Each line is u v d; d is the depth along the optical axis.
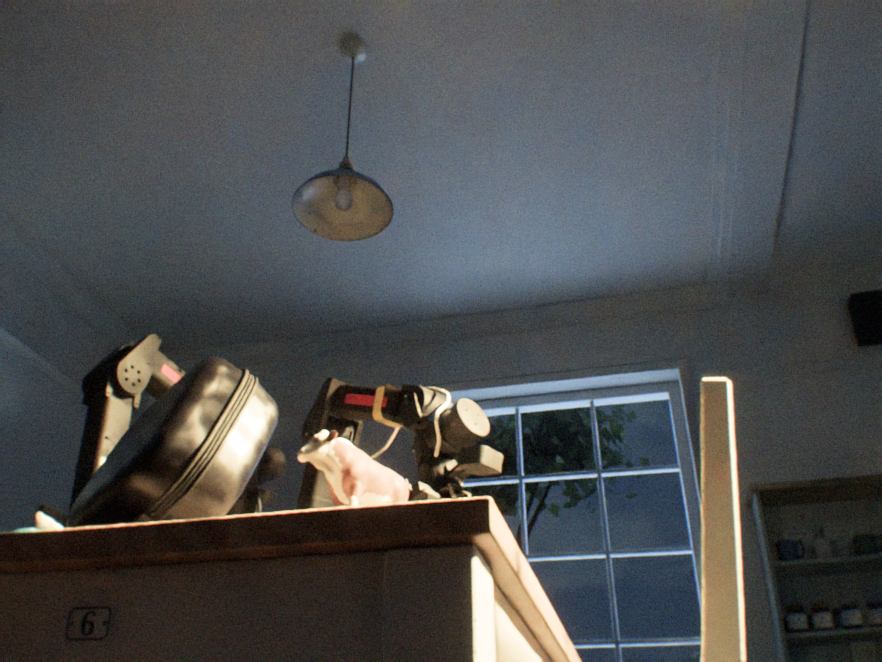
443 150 3.271
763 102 2.989
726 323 4.009
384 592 0.647
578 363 4.116
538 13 2.721
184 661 0.669
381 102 3.062
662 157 3.291
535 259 3.889
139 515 0.787
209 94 3.047
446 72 2.936
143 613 0.699
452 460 1.191
